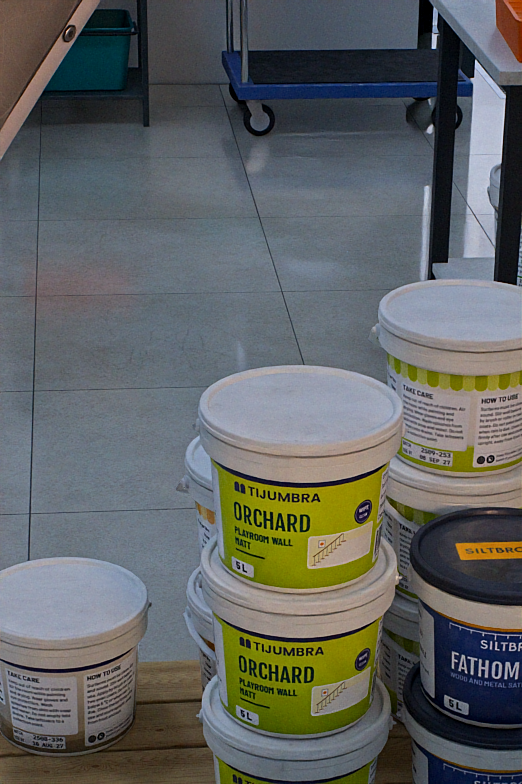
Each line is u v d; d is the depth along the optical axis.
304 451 2.107
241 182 5.548
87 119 6.118
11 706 2.597
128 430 3.956
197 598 2.614
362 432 2.147
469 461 2.498
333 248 5.039
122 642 2.560
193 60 6.524
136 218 5.220
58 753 2.613
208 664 2.648
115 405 4.070
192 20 6.462
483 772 2.360
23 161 5.677
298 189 5.502
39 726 2.592
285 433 2.134
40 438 3.908
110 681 2.586
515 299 2.544
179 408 4.066
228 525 2.213
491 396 2.453
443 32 4.217
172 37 6.480
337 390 2.248
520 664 2.291
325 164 5.737
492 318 2.477
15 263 4.863
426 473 2.528
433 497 2.509
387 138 6.014
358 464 2.137
